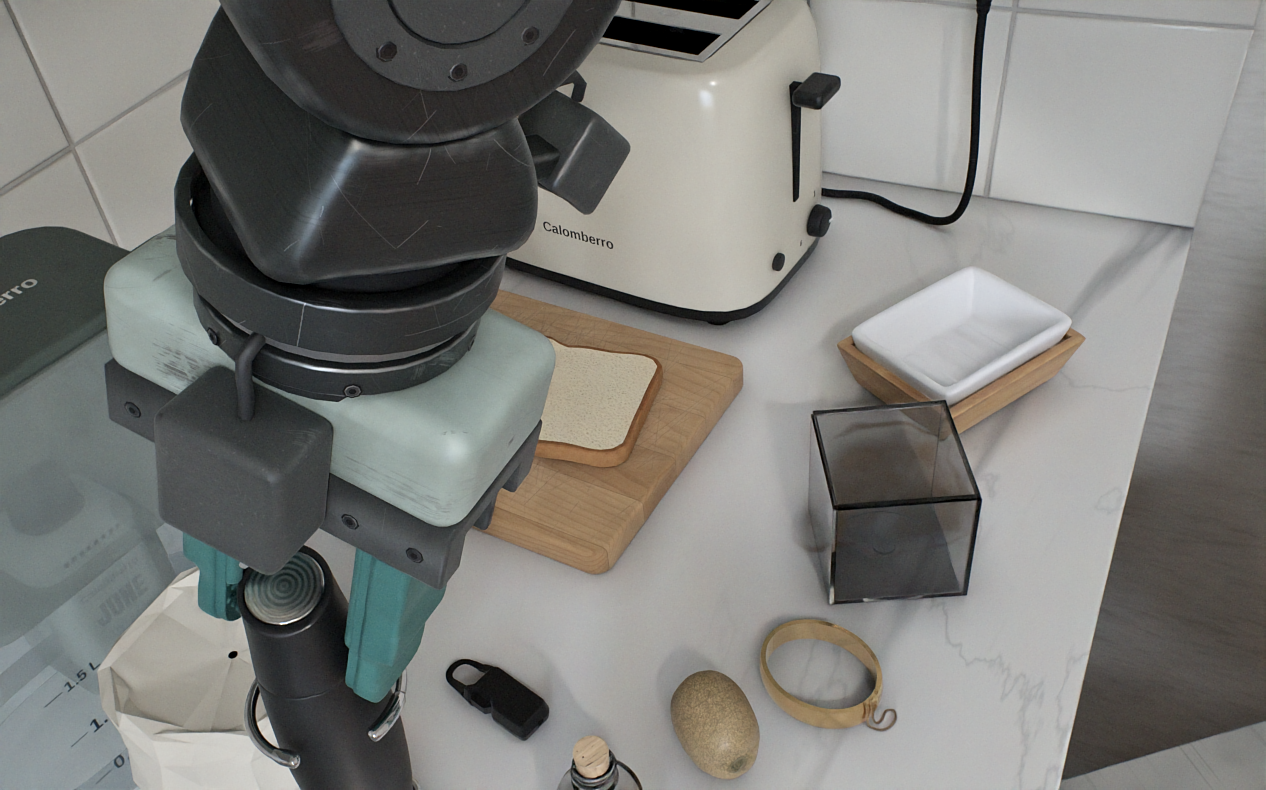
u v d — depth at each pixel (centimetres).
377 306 23.7
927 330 80.2
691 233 81.9
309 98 19.4
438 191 22.5
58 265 54.0
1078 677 62.4
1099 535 69.4
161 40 75.9
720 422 79.3
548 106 32.1
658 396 78.8
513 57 20.5
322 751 36.9
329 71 19.2
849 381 81.3
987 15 87.6
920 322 79.8
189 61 78.3
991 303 80.4
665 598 68.5
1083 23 85.1
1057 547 69.0
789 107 80.6
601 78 78.3
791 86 79.8
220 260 23.6
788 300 88.8
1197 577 112.1
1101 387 78.8
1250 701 118.9
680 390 79.1
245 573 34.9
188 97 24.9
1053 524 70.3
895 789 58.5
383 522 27.9
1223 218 90.0
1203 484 105.4
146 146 76.7
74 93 71.2
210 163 24.0
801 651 65.0
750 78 76.3
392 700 37.3
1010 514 71.1
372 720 37.4
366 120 20.2
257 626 34.1
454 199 22.8
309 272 22.4
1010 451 75.0
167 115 77.6
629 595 68.9
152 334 27.2
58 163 71.3
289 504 26.0
